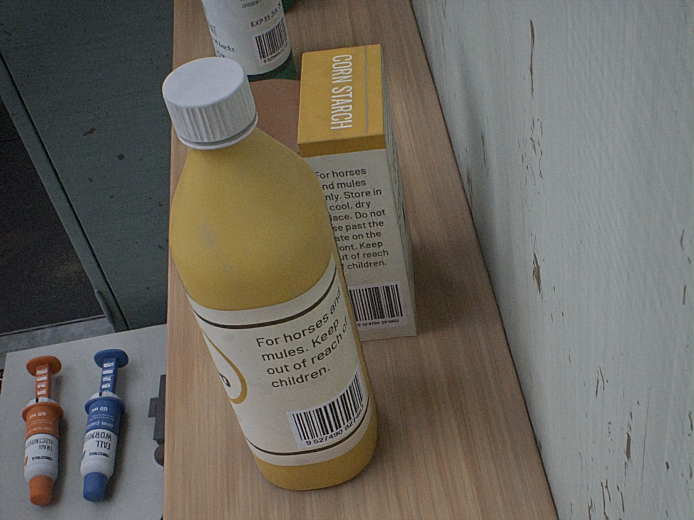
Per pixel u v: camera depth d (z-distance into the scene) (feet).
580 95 0.987
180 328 2.158
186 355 2.105
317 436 1.730
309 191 1.502
